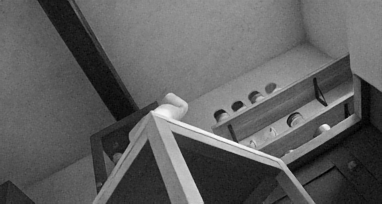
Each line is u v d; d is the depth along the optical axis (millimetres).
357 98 1019
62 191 2257
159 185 679
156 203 706
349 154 1022
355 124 1060
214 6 2150
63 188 2277
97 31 1987
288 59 2459
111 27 2003
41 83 2037
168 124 588
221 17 2210
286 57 2485
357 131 1074
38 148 2280
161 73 2292
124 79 2224
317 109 1990
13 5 1724
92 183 2213
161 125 564
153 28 2098
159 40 2156
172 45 2206
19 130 2154
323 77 1969
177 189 444
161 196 699
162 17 2078
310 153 1054
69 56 2009
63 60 2009
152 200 697
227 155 653
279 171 740
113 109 2160
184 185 446
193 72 2372
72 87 2127
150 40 2136
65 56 2000
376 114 1014
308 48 2471
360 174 953
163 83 2340
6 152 2206
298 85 1934
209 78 2443
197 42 2254
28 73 1971
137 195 674
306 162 1066
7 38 1810
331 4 1944
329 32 2146
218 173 717
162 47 2190
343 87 2041
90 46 1883
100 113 2301
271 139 1681
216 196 759
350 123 1065
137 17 2024
